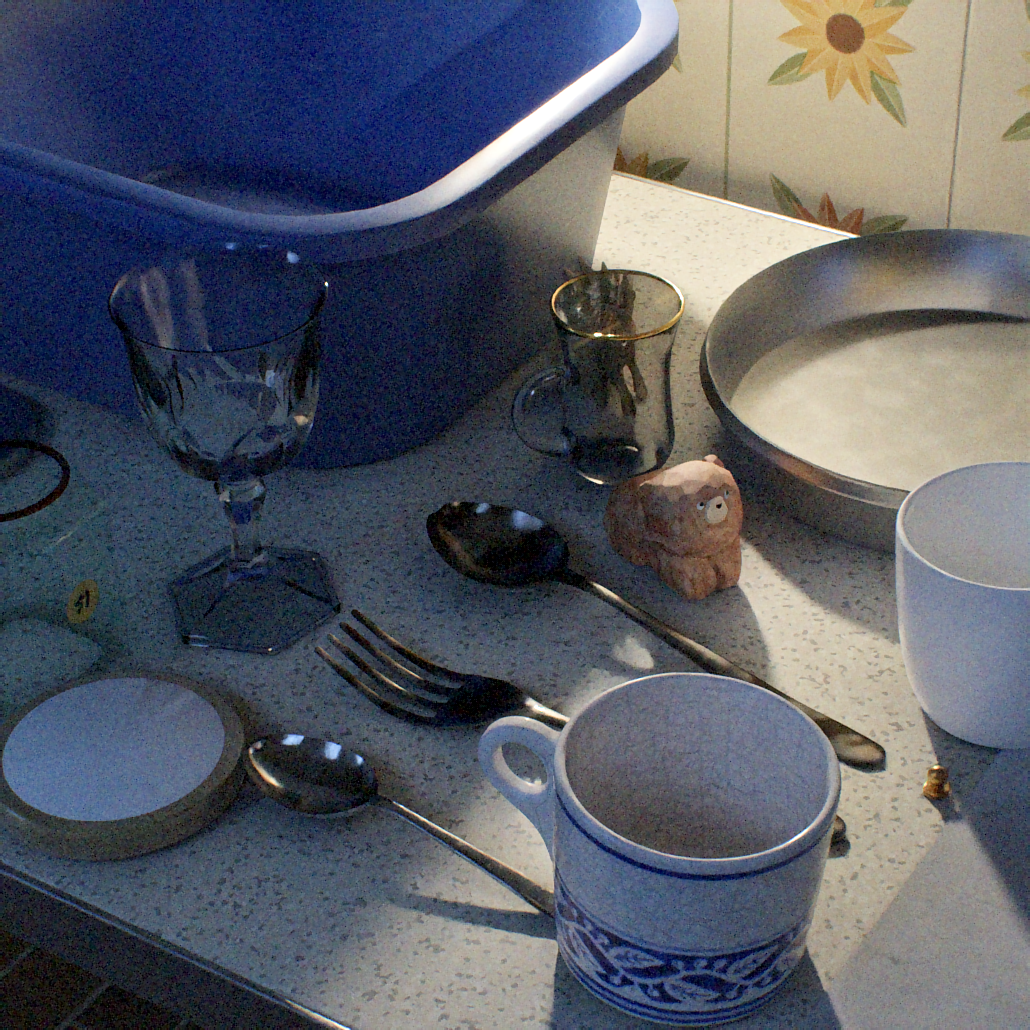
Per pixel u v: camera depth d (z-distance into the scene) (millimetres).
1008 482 996
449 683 1019
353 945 899
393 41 1318
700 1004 851
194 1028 1885
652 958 839
